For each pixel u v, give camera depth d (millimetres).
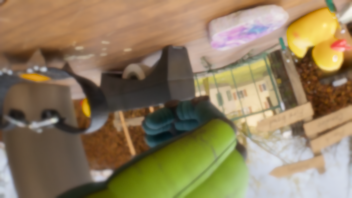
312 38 264
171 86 207
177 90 212
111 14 134
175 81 216
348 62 1390
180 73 227
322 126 1460
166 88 205
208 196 57
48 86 292
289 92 1873
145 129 122
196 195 55
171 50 229
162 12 151
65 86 338
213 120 88
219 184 64
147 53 245
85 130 139
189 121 131
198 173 61
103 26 147
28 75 150
